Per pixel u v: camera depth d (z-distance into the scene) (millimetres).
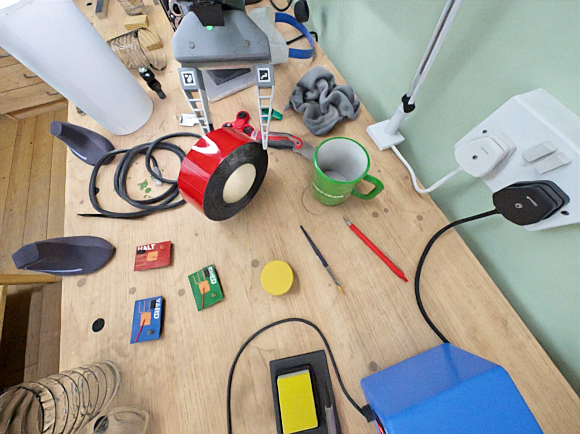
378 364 258
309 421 219
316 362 254
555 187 195
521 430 171
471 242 348
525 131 204
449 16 209
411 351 263
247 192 317
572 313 251
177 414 240
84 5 589
